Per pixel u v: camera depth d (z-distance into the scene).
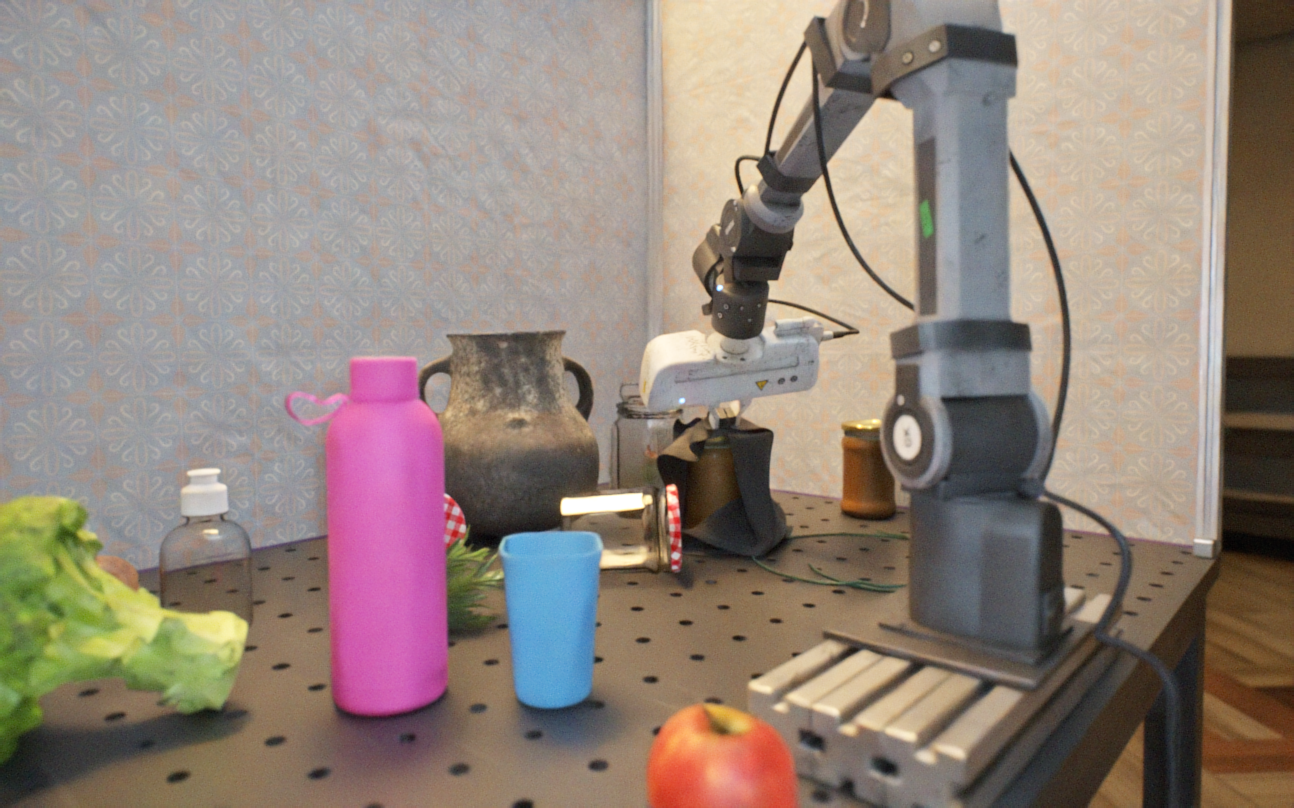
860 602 0.722
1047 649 0.479
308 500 0.955
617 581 0.789
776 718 0.444
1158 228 0.910
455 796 0.417
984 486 0.504
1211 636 2.787
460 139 1.099
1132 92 0.921
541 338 0.934
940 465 0.486
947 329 0.494
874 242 1.132
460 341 0.933
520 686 0.515
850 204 1.154
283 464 0.932
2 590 0.420
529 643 0.505
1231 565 3.652
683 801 0.343
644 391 0.890
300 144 0.937
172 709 0.518
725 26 1.283
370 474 0.494
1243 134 3.957
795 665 0.480
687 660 0.593
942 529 0.502
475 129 1.116
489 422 0.905
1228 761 1.965
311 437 0.956
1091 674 0.540
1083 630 0.518
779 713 0.442
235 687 0.550
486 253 1.136
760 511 0.892
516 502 0.891
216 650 0.490
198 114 0.856
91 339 0.790
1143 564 0.837
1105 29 0.936
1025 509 0.485
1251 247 3.953
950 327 0.494
